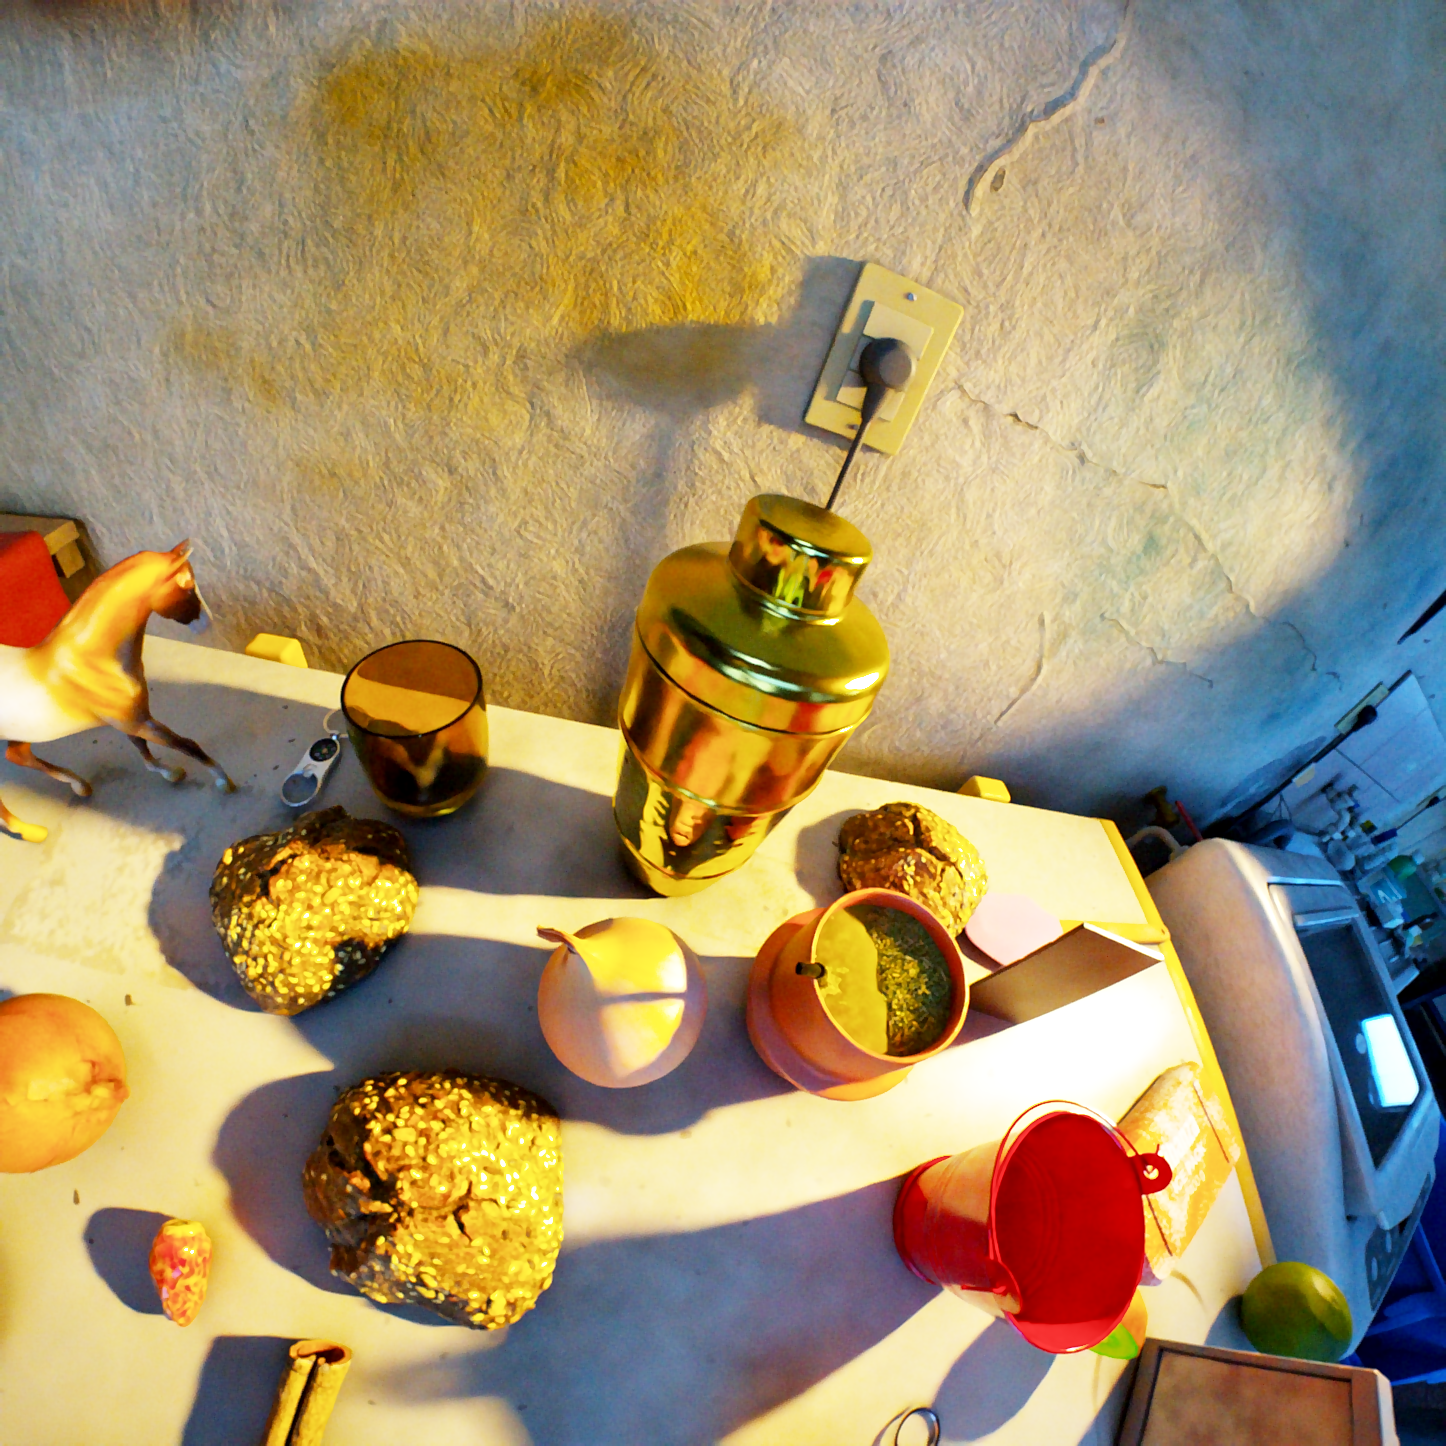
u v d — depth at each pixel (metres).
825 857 0.338
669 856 0.228
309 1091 0.155
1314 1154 0.199
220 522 0.327
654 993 0.175
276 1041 0.163
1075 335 0.244
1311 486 0.278
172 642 0.280
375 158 0.160
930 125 0.161
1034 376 0.271
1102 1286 0.112
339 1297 0.103
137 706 0.158
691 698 0.156
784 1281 0.155
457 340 0.258
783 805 0.195
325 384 0.263
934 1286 0.159
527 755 0.325
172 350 0.211
